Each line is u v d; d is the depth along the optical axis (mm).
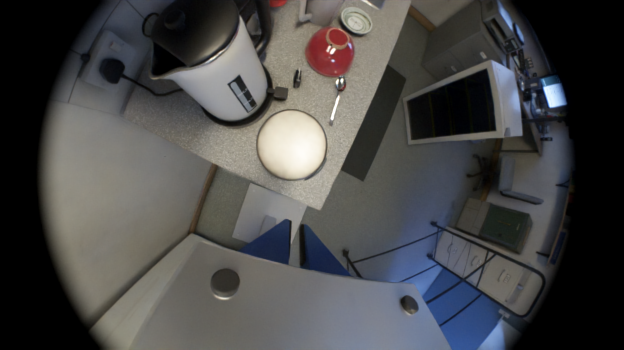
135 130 366
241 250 62
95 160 257
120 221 403
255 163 366
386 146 1404
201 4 119
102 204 311
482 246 973
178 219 882
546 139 883
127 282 477
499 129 613
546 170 942
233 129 348
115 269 395
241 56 174
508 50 694
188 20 119
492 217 1295
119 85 227
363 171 1389
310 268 68
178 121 323
